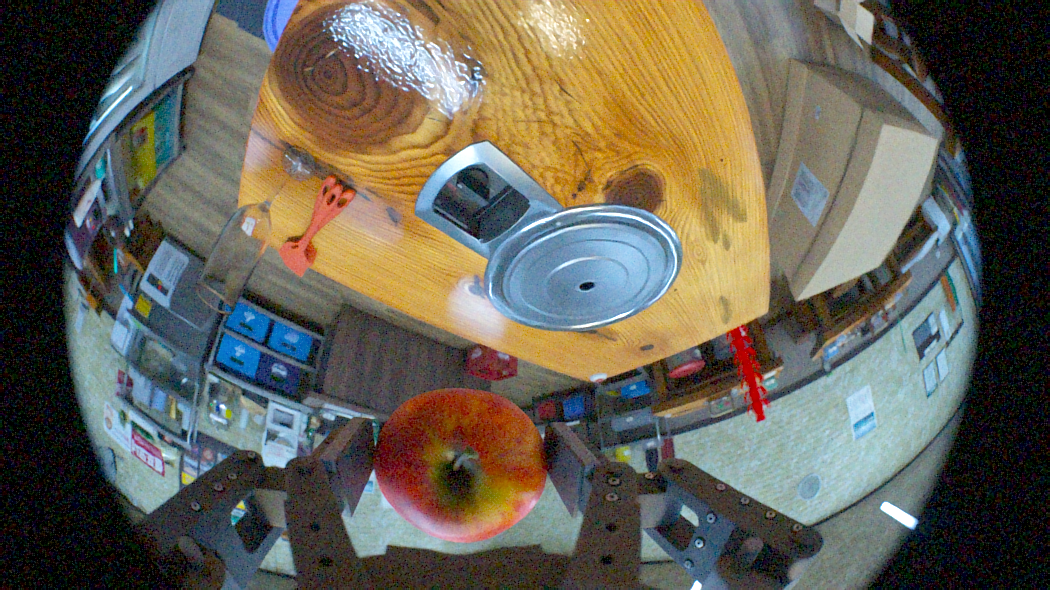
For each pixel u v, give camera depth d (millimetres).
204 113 564
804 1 283
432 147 302
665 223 404
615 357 864
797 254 1005
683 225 412
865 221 563
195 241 1169
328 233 395
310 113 236
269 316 1735
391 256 451
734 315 691
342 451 65
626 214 387
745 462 2070
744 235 426
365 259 452
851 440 1177
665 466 67
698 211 387
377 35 185
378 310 1977
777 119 801
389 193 349
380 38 189
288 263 404
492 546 3343
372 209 368
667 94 247
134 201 605
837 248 711
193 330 1096
